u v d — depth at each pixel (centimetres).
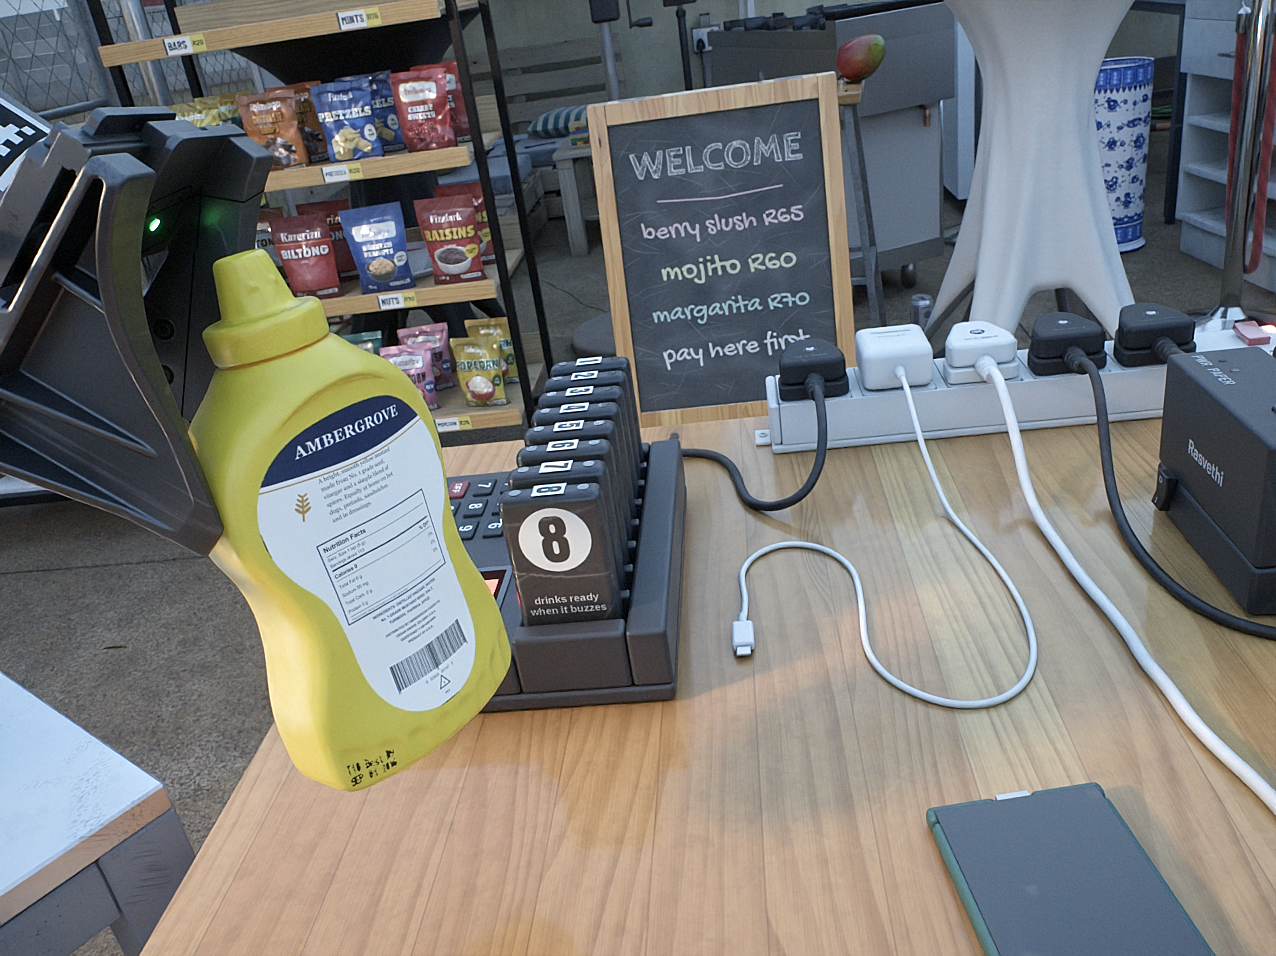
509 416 238.7
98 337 31.1
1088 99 228.6
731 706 52.7
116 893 50.0
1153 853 41.2
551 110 582.1
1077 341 73.3
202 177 37.1
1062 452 72.3
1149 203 412.7
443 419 240.1
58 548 261.9
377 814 49.1
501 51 570.1
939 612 57.5
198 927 44.4
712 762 49.2
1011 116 230.7
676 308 237.8
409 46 263.4
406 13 202.3
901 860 42.5
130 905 50.6
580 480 52.9
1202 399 56.1
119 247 29.2
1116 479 67.9
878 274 311.9
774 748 49.5
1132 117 340.2
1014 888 39.4
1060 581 58.5
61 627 225.6
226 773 173.7
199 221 37.8
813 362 75.3
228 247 38.0
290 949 42.7
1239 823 41.9
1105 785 44.6
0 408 31.9
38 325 30.7
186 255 38.2
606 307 385.7
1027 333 305.0
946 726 49.3
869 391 76.2
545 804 48.2
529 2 580.0
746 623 57.9
